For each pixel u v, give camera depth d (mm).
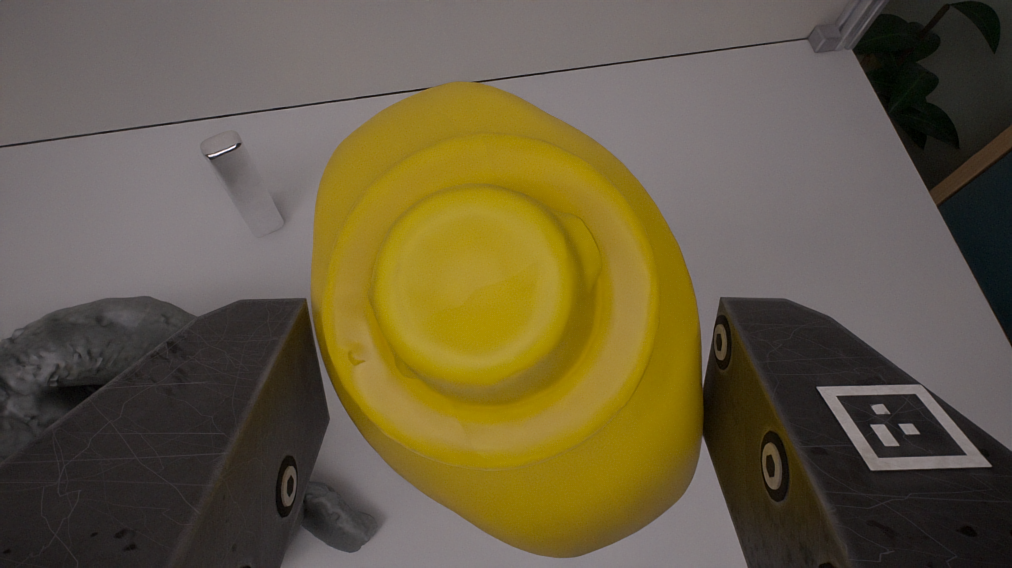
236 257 479
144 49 450
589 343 75
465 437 76
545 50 543
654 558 419
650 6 524
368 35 485
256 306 99
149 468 72
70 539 64
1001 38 1139
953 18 1222
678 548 422
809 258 514
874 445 75
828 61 598
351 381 77
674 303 96
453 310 58
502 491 96
